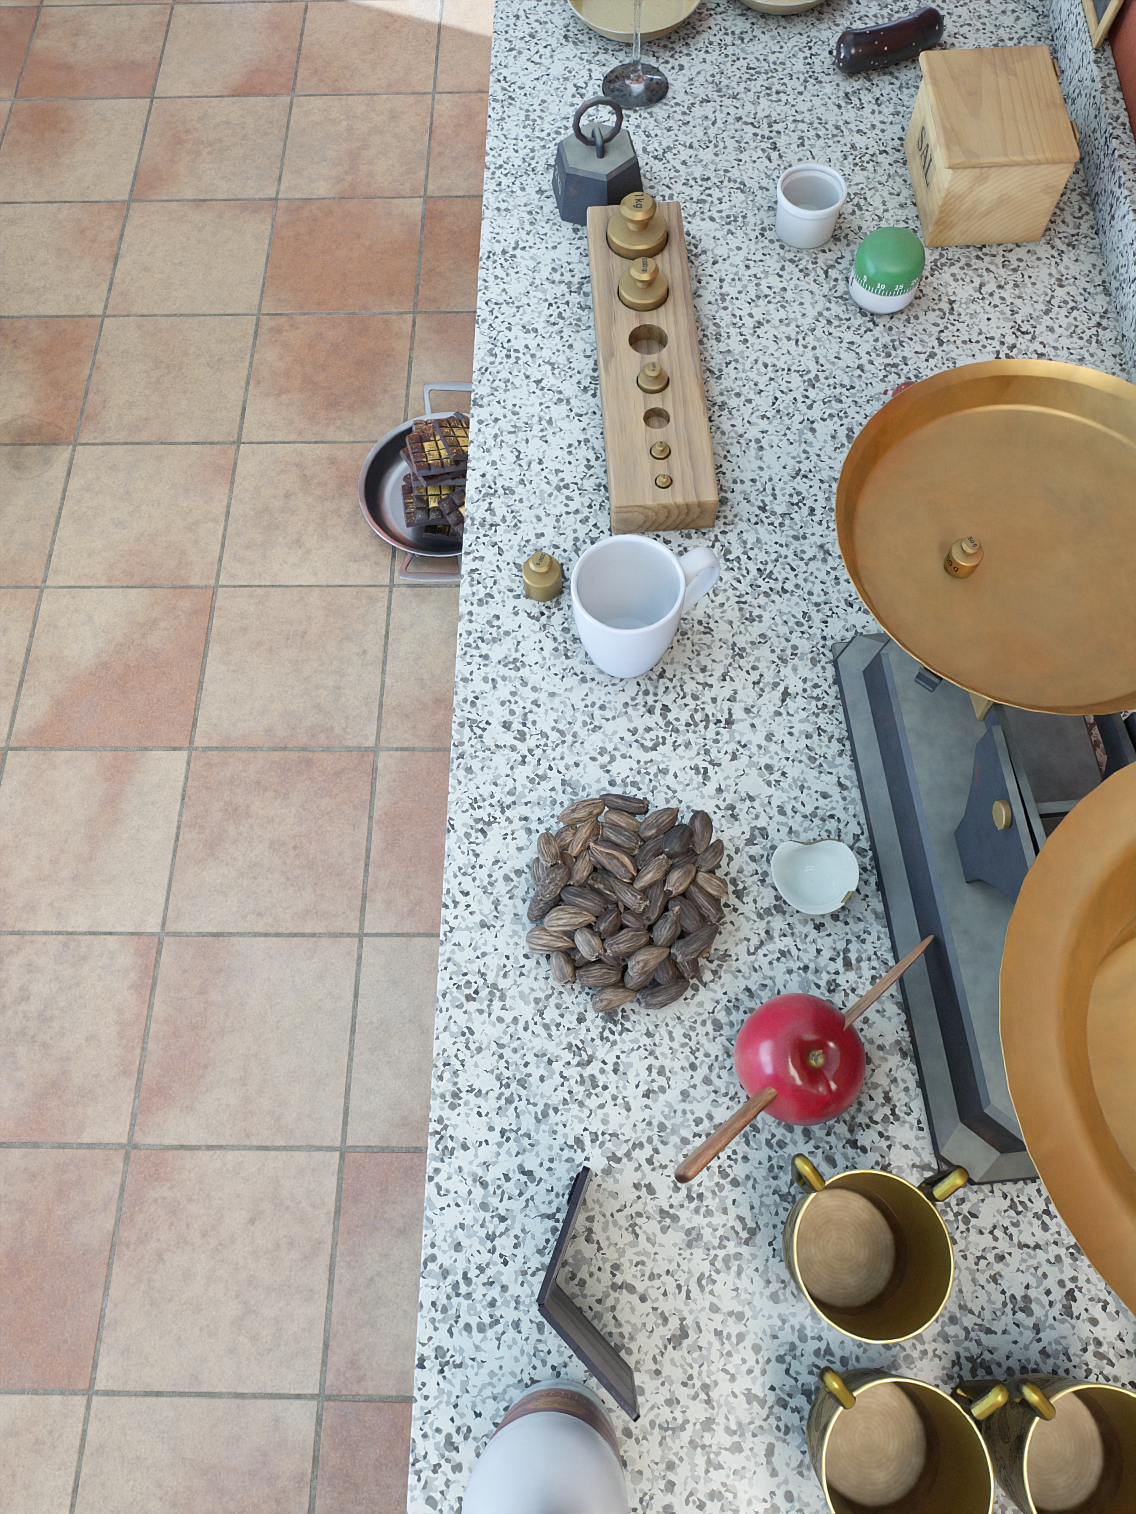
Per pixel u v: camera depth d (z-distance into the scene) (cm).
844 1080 68.4
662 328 94.8
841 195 100.6
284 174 237.2
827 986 77.3
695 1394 68.1
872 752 81.8
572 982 75.8
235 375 216.6
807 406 96.4
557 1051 76.1
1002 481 71.5
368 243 228.9
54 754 186.6
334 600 196.6
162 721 188.4
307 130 242.1
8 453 210.9
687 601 84.5
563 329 100.5
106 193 236.5
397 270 225.9
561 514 92.9
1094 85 103.8
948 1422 61.4
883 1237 69.5
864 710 83.0
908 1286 65.5
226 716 188.4
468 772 84.2
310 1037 167.5
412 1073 165.1
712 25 115.5
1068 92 109.6
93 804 182.9
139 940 173.9
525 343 100.0
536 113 111.2
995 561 69.3
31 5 260.8
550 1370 68.8
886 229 96.5
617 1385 56.2
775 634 88.0
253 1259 156.0
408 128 241.5
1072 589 68.4
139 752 186.3
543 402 97.4
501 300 102.0
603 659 82.0
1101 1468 64.5
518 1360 69.0
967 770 76.0
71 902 176.6
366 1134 162.0
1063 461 72.0
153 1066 166.5
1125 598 68.0
